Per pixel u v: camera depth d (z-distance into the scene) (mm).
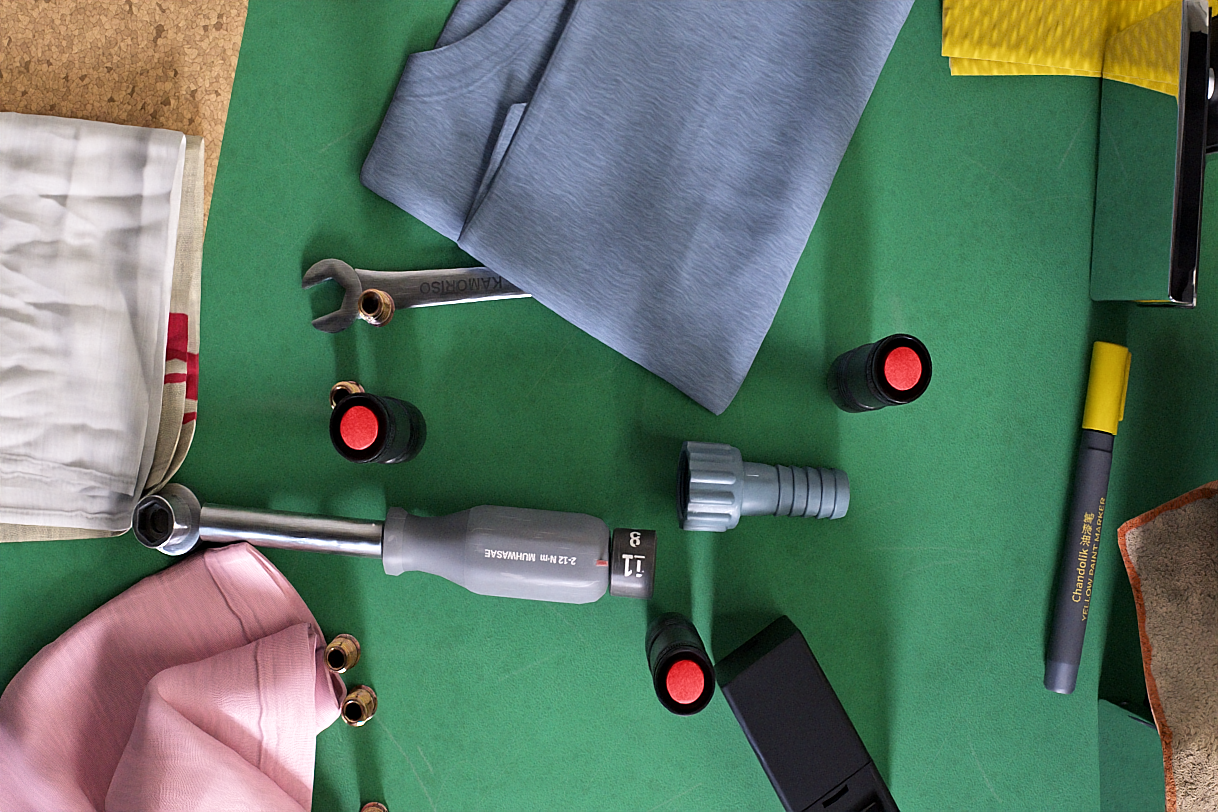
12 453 677
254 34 693
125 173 676
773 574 687
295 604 680
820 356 690
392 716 684
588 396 688
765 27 685
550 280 671
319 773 683
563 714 684
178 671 658
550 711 684
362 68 692
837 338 690
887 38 681
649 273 674
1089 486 674
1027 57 686
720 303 677
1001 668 686
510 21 689
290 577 685
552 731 684
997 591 687
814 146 676
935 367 690
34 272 676
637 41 684
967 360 690
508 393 688
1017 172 693
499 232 673
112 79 688
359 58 693
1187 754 573
